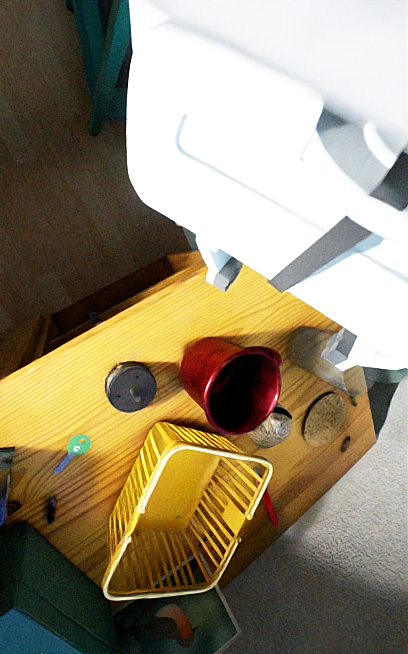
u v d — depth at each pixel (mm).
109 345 285
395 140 71
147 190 131
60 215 882
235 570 439
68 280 929
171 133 100
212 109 84
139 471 288
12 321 881
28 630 209
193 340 325
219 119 85
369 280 96
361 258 92
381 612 345
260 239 113
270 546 467
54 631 222
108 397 277
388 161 70
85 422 289
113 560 245
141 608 349
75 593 279
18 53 755
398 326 103
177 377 325
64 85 816
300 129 74
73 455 288
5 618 199
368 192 65
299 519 486
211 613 333
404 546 393
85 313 889
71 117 841
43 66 785
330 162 69
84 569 321
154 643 318
